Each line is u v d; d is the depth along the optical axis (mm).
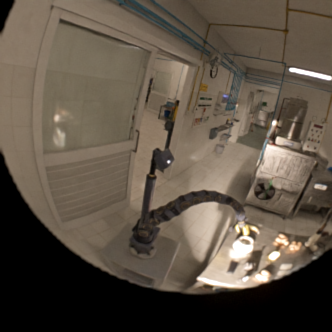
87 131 1200
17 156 595
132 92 1580
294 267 410
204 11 2191
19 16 487
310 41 2115
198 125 3174
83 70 1076
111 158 1430
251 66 5467
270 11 1710
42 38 716
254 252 690
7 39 445
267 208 2062
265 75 5511
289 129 2239
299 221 1825
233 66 4301
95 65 1159
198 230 1605
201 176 3026
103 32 1093
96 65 1167
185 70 6962
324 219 1616
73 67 997
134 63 1516
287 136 2240
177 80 7105
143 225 593
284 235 844
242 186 2893
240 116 5806
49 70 812
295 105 2228
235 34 2837
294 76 5047
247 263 559
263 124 10132
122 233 736
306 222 1769
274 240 799
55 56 851
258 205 2131
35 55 712
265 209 2196
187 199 652
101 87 1254
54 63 857
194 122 2984
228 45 3624
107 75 1283
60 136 976
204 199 672
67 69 928
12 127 585
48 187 805
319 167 2155
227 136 4714
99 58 1176
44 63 754
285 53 3067
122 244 640
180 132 2625
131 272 598
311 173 1974
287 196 1961
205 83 3026
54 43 819
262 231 913
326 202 1669
